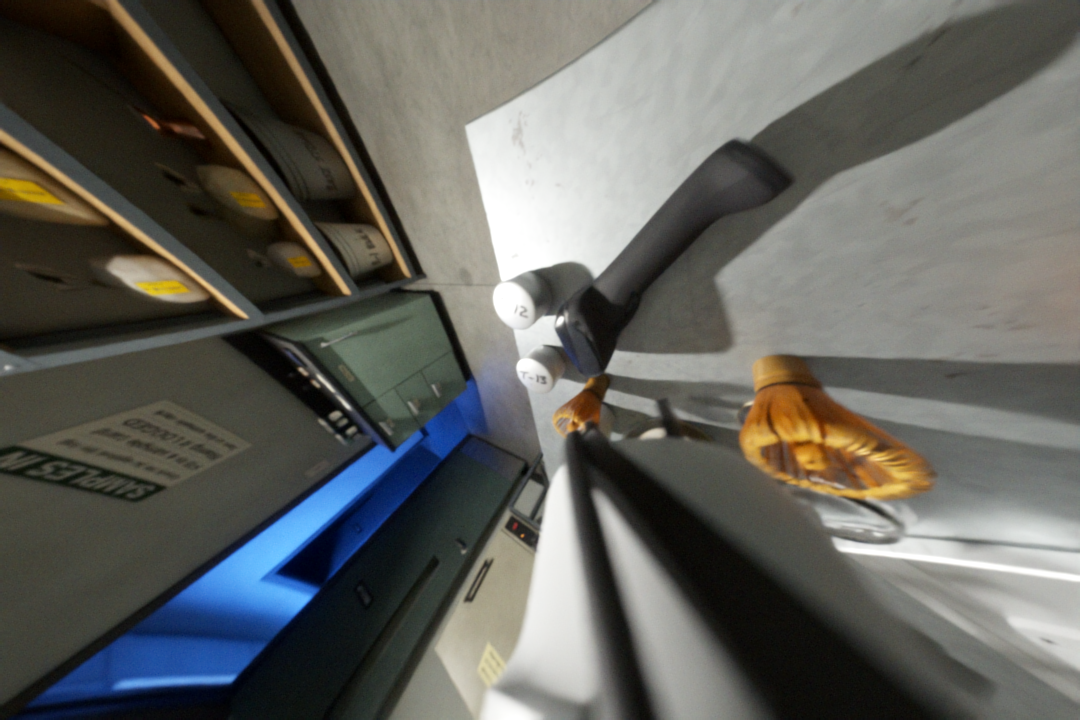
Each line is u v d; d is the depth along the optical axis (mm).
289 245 1322
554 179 222
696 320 225
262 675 1902
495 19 855
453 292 1726
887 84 140
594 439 83
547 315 315
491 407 2469
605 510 61
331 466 1921
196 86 1047
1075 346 162
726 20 149
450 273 1627
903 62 137
